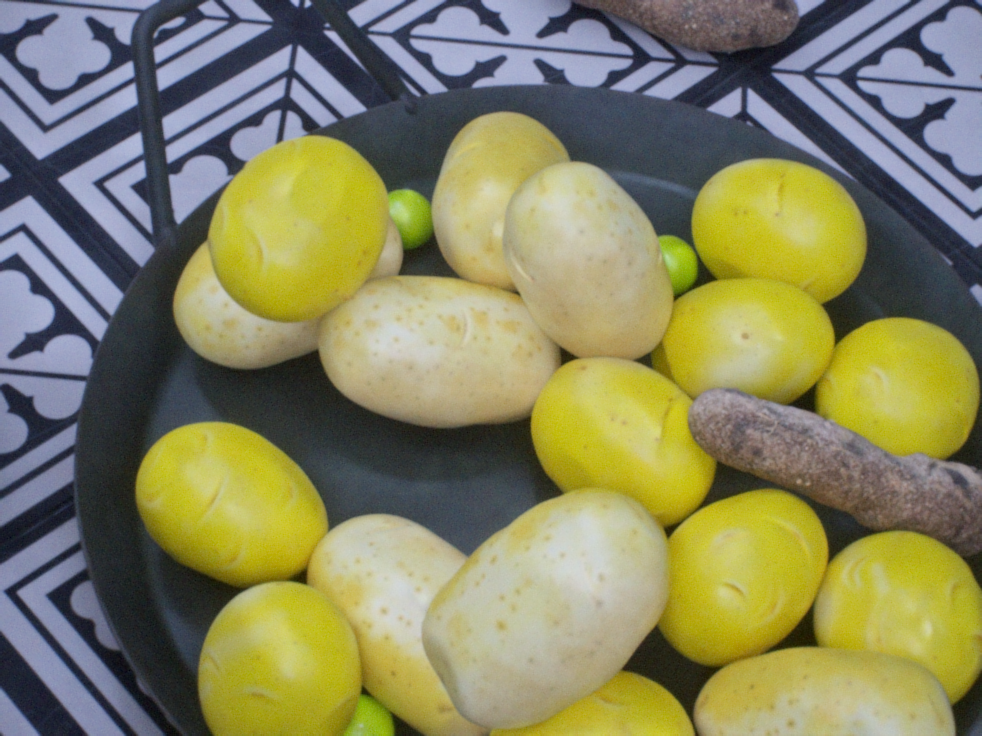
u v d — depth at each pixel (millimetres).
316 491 1011
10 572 1030
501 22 1219
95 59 1192
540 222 990
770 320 1029
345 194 1008
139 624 1000
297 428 1075
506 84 1197
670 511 1017
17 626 1016
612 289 1001
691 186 1161
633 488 1010
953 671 966
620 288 1002
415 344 1023
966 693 999
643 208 1155
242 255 1000
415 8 1222
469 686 907
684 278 1110
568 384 1024
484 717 915
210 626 1018
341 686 924
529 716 915
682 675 1017
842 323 1123
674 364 1049
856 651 943
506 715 913
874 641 968
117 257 1125
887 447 1033
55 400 1079
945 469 1022
